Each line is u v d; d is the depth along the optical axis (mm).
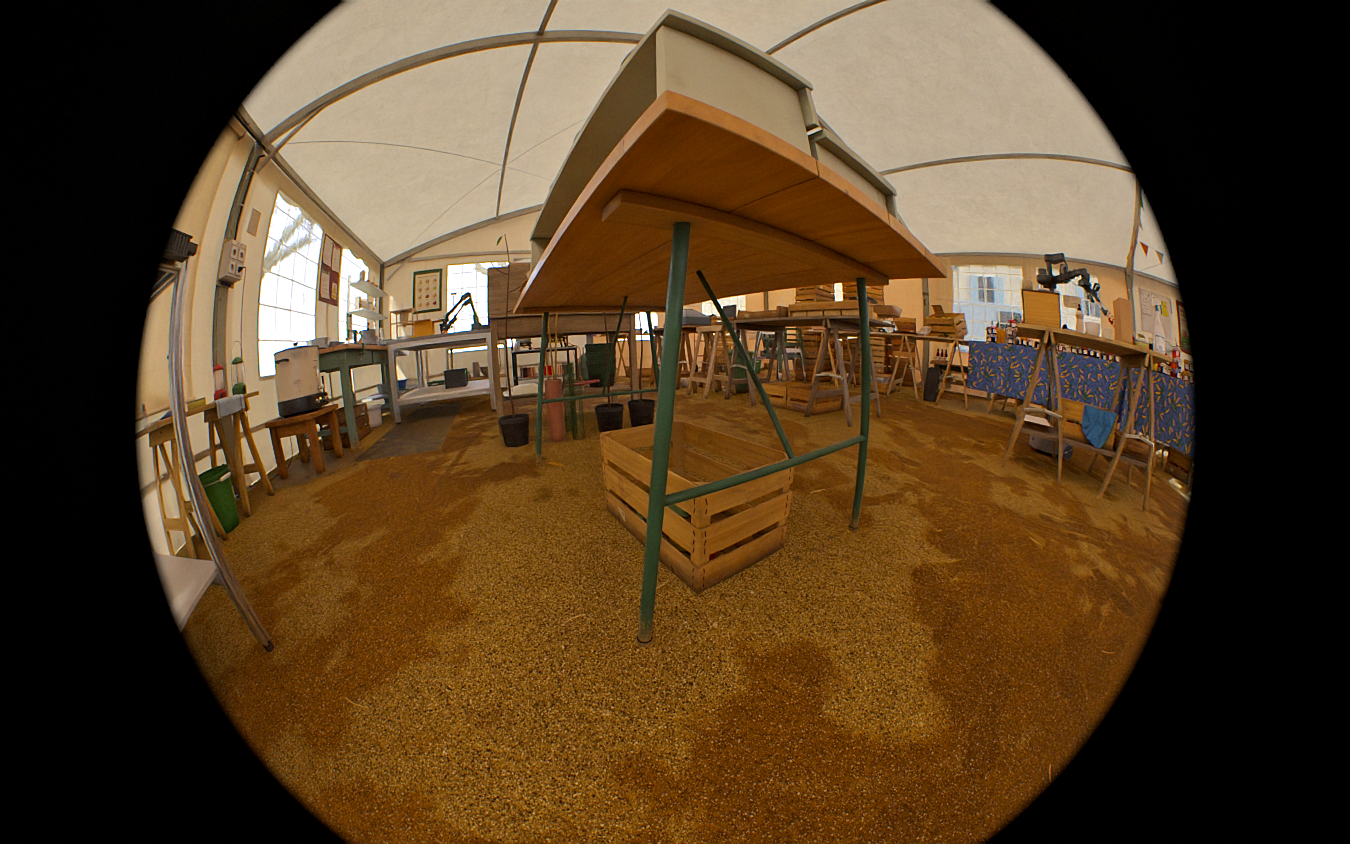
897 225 391
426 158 1932
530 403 3336
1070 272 736
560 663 475
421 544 790
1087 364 1103
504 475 1377
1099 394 993
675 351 448
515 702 373
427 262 4022
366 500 1005
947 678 311
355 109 760
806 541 851
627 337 5302
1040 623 287
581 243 551
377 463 1449
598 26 1125
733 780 253
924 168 2315
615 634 560
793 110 298
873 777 195
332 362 1519
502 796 194
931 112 1473
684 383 4207
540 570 751
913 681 340
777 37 1406
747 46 220
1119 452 429
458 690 365
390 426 2407
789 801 201
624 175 307
